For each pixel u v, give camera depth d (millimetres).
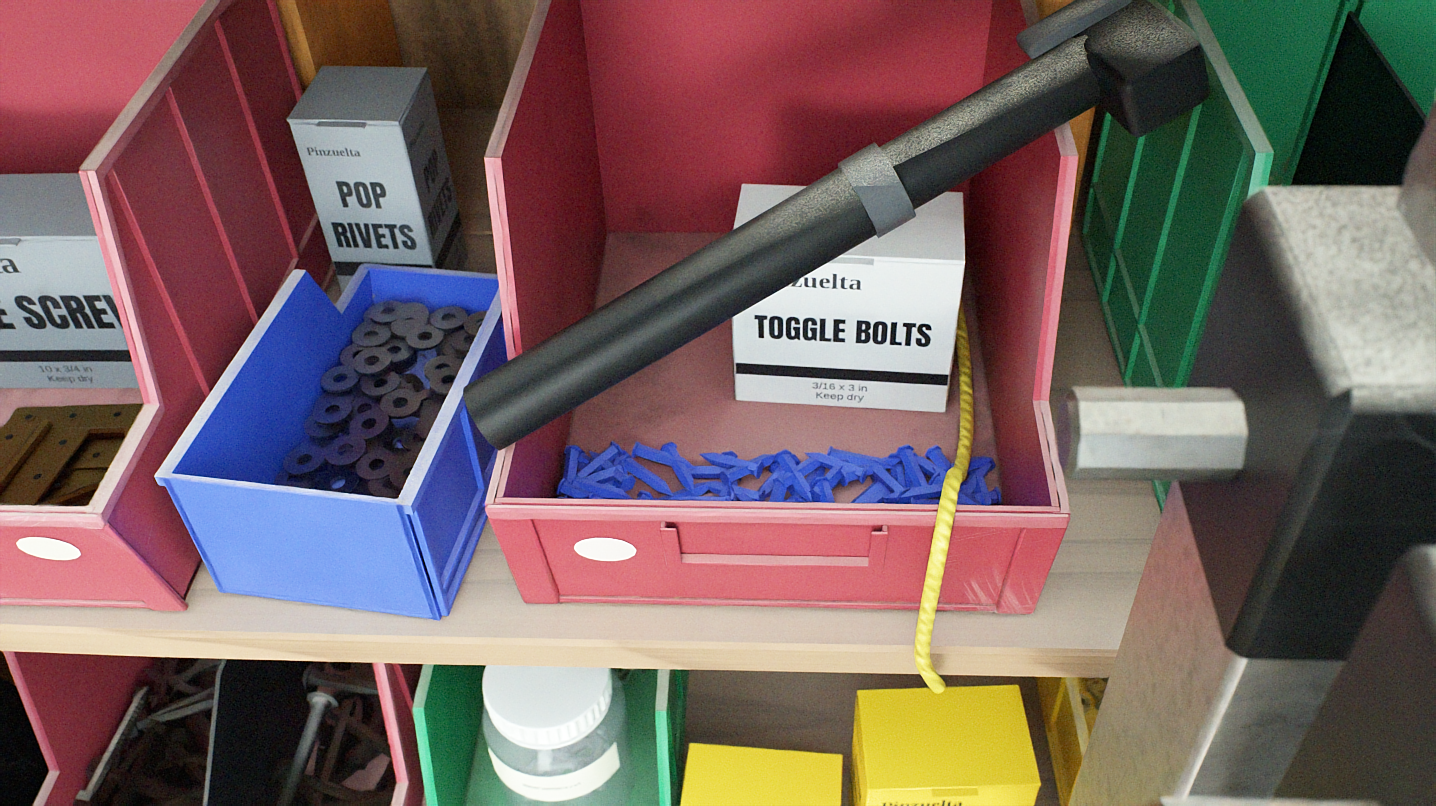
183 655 532
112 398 618
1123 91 412
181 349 524
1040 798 770
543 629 516
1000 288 562
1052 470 456
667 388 608
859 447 574
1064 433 251
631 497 557
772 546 473
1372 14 592
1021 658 502
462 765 770
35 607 534
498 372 459
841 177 441
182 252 524
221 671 699
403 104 596
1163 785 303
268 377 549
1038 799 769
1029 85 431
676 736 776
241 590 528
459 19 778
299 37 639
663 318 446
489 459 559
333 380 592
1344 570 229
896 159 437
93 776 725
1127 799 335
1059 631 505
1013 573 477
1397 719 179
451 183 666
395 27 784
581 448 581
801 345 569
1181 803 186
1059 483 451
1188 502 276
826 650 505
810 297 549
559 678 701
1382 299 216
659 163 668
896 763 661
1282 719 267
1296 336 217
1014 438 522
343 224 632
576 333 452
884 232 446
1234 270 249
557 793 712
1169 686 299
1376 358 207
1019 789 654
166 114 509
